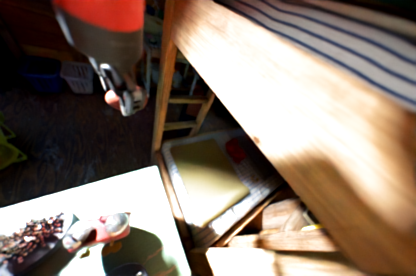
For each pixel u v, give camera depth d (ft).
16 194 2.751
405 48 0.411
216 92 0.937
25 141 3.407
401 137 0.345
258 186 3.441
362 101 0.390
